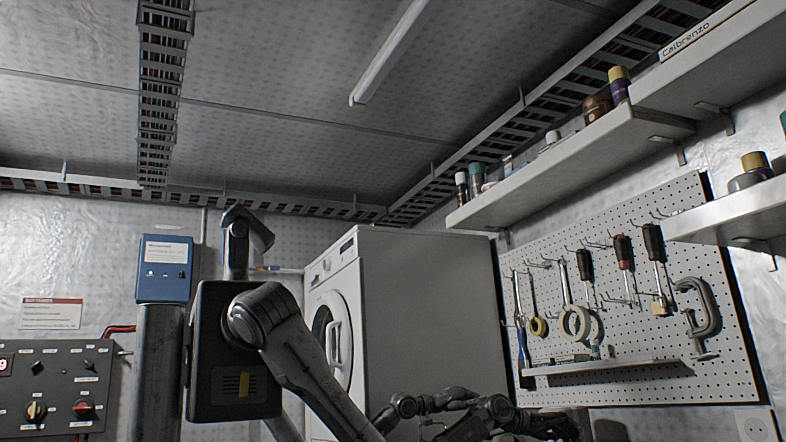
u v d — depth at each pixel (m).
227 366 1.101
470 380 1.890
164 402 1.106
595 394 1.579
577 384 1.647
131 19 1.328
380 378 1.753
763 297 1.194
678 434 1.352
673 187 1.402
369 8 1.343
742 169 1.263
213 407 1.067
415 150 2.127
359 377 1.754
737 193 1.009
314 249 2.566
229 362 1.106
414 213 2.634
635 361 1.347
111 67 1.505
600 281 1.600
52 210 2.145
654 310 1.398
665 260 1.405
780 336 1.155
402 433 1.724
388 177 2.368
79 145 1.923
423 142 2.065
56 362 1.944
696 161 1.373
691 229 1.090
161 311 1.161
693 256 1.333
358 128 1.925
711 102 1.276
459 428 1.215
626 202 1.537
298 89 1.668
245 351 1.100
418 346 1.848
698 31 1.158
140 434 1.072
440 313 1.927
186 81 1.591
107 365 2.008
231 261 1.336
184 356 1.195
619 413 1.523
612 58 1.481
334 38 1.445
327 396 1.039
